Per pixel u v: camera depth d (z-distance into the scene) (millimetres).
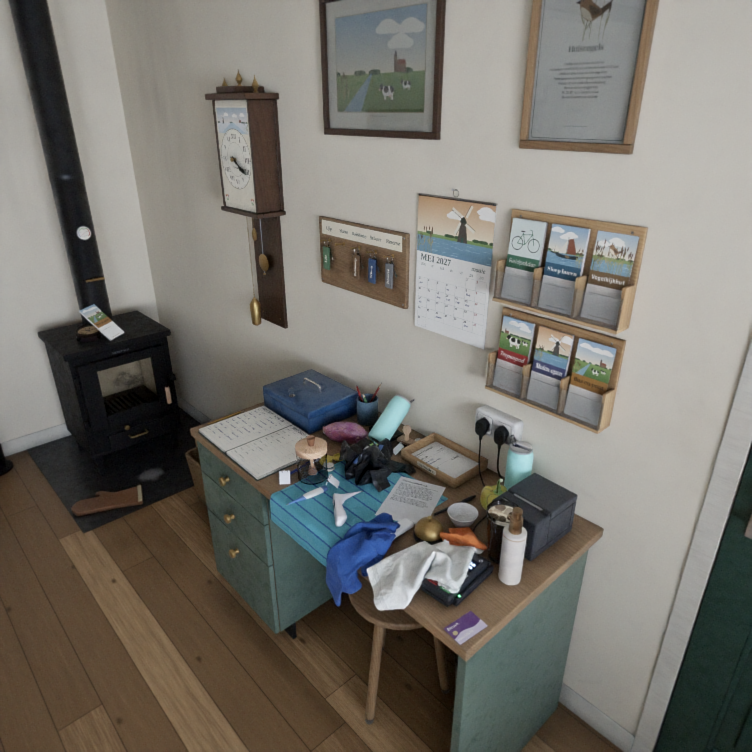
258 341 2782
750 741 1467
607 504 1578
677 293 1282
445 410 1948
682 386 1333
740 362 1227
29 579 2442
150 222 3332
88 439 2991
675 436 1380
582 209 1389
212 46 2350
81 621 2242
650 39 1167
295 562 2036
